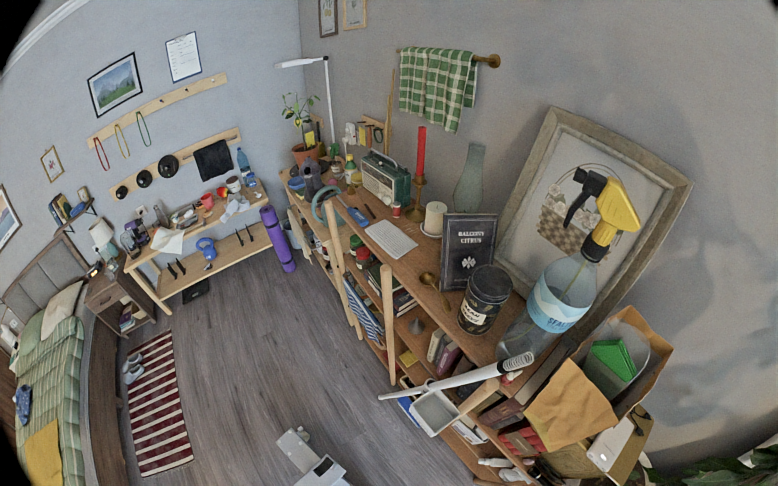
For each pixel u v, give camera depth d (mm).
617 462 313
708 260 281
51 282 708
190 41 919
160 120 1101
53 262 700
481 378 447
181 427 968
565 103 444
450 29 567
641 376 345
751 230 176
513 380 438
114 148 923
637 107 316
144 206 1315
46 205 558
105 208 1048
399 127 988
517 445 511
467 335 526
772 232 127
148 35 673
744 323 202
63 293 760
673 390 387
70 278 884
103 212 1044
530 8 370
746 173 161
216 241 1946
